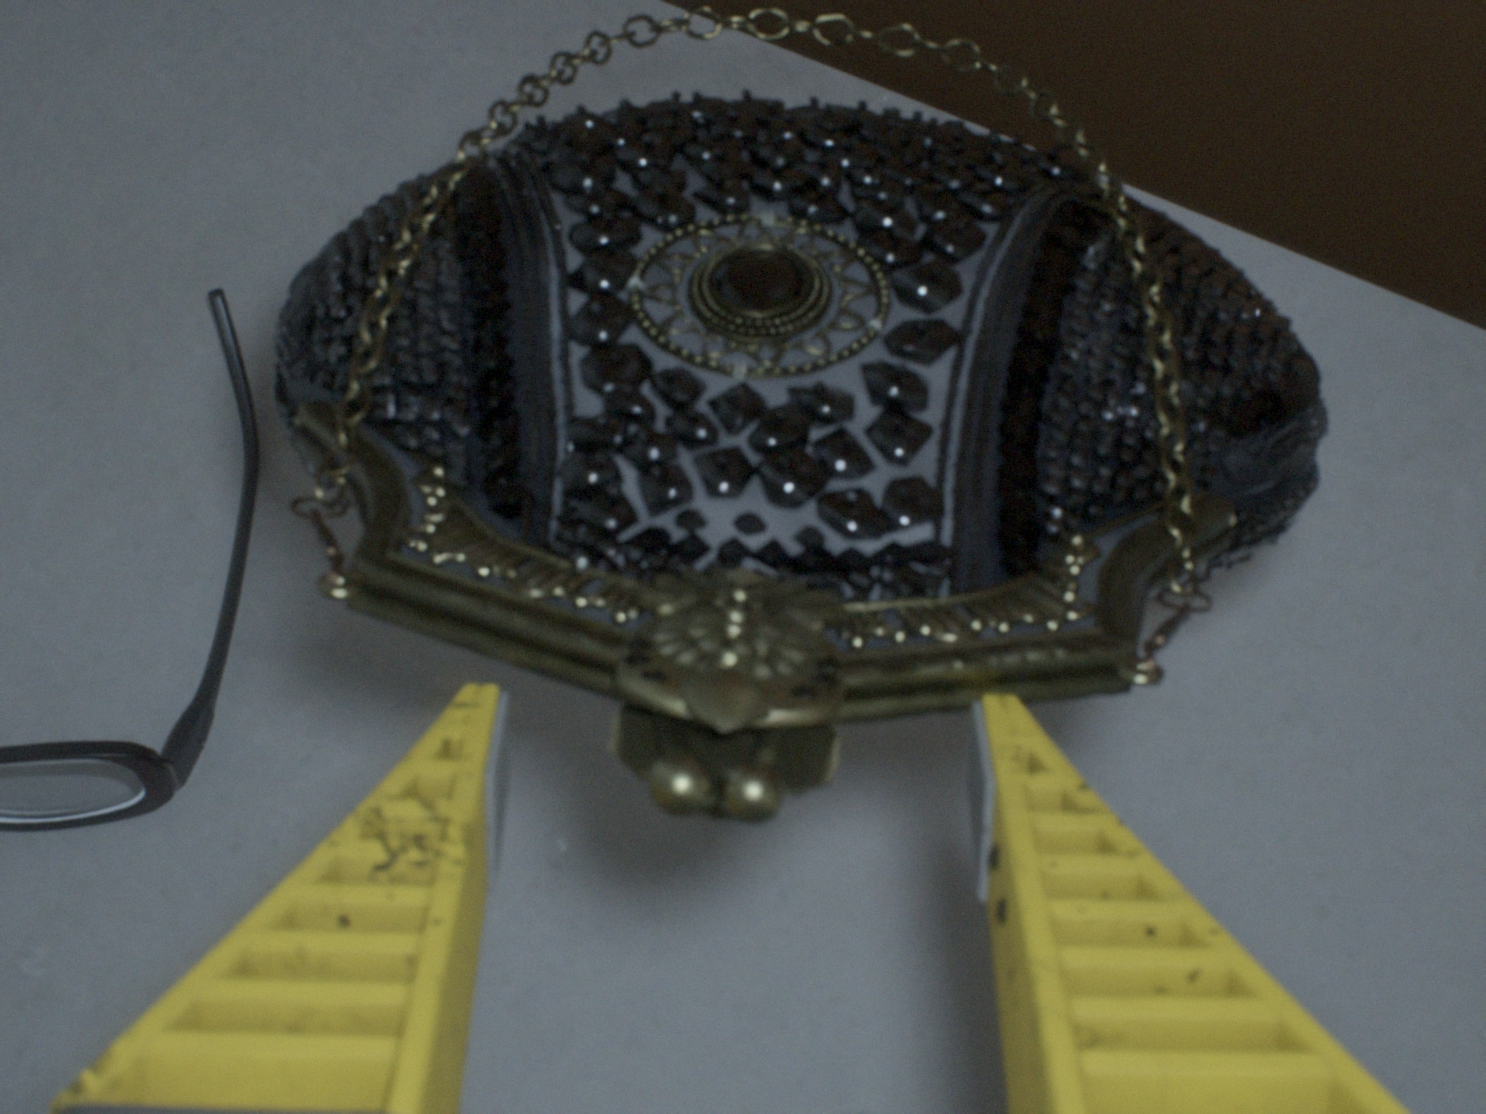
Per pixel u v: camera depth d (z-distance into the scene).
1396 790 0.660
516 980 0.662
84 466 0.736
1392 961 0.642
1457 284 0.896
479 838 0.312
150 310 0.756
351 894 0.289
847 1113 0.640
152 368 0.748
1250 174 0.906
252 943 0.280
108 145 0.782
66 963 0.675
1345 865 0.653
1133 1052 0.264
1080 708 0.677
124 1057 0.259
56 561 0.725
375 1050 0.262
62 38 0.800
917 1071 0.642
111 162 0.779
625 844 0.674
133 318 0.755
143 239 0.766
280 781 0.691
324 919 0.289
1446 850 0.652
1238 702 0.674
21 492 0.735
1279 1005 0.272
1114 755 0.671
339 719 0.697
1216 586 0.688
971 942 0.654
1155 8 0.857
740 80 0.768
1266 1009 0.272
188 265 0.761
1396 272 0.909
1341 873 0.652
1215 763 0.667
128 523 0.727
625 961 0.661
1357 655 0.676
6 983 0.675
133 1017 0.668
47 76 0.795
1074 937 0.290
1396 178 0.865
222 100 0.784
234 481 0.730
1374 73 0.827
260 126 0.779
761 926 0.662
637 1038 0.653
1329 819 0.658
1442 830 0.654
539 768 0.685
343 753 0.692
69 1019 0.669
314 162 0.771
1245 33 0.844
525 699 0.694
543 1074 0.651
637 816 0.677
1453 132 0.830
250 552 0.720
